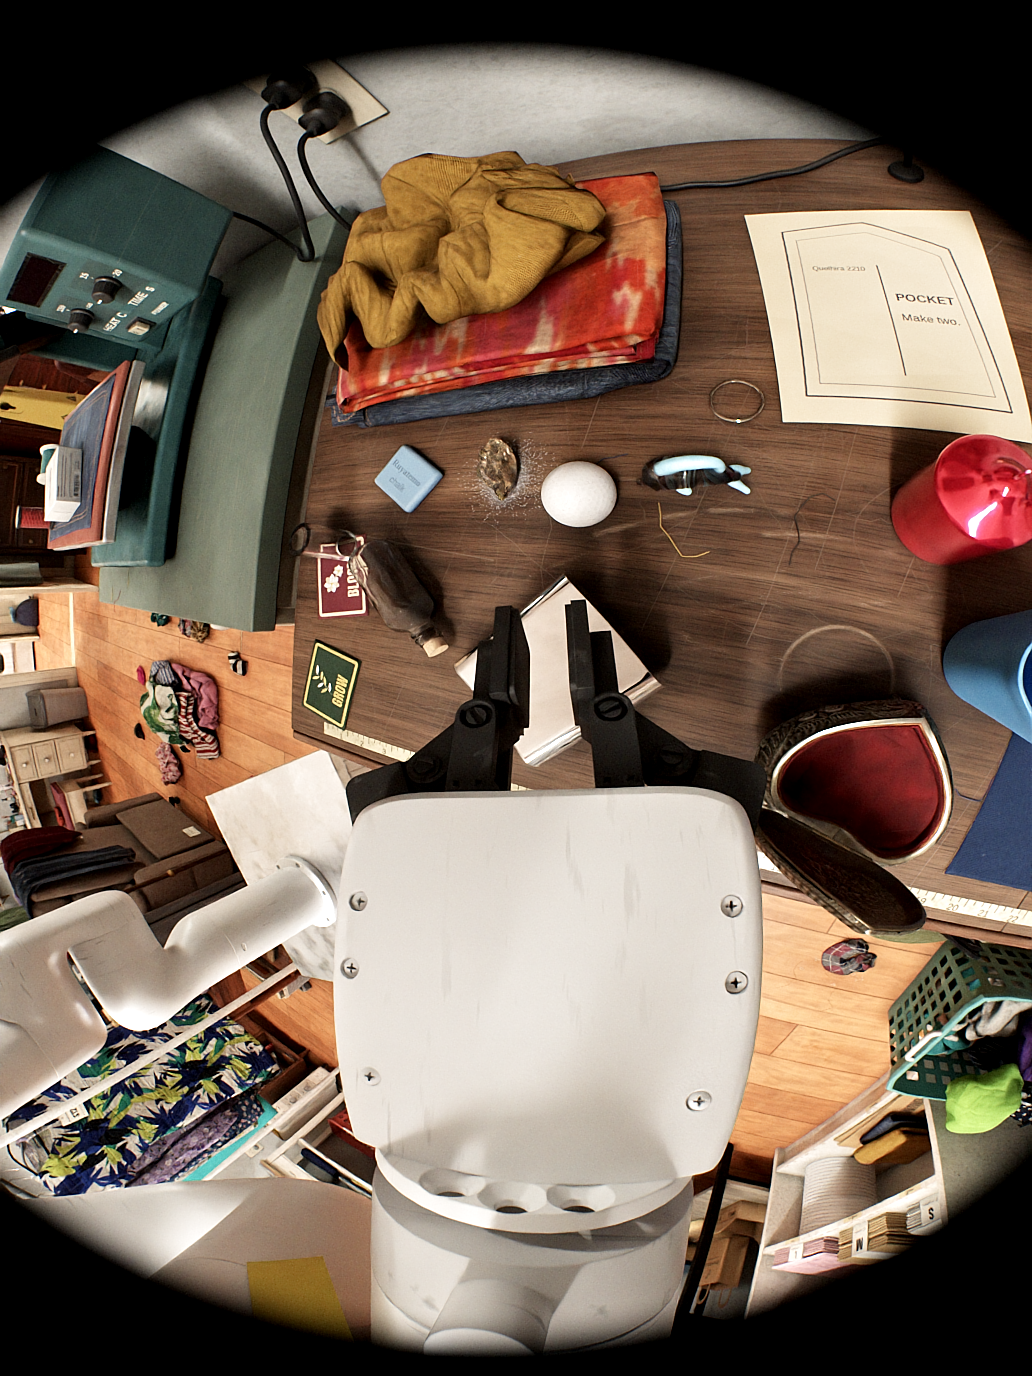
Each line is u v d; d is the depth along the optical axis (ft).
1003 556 0.509
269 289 0.998
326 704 1.298
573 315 0.610
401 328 0.615
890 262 0.429
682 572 0.799
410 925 0.298
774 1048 3.165
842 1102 2.828
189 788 7.189
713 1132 0.182
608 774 0.366
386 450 1.050
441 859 0.326
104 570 1.801
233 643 5.630
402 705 1.166
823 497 0.650
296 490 1.225
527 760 0.926
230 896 1.587
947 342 0.444
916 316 0.455
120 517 1.360
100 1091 1.935
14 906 8.763
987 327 0.389
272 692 5.368
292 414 1.081
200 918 1.404
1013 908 0.552
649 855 0.297
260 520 1.135
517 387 0.800
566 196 0.416
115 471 1.043
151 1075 2.369
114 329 0.781
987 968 2.013
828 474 0.635
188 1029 2.817
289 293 0.960
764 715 0.776
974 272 0.348
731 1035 0.218
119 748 8.949
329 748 1.337
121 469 1.057
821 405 0.599
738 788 0.358
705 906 0.269
